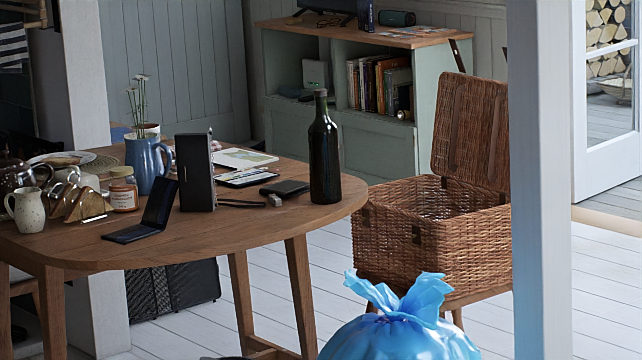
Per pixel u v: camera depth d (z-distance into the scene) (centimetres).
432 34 598.5
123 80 704.1
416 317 275.4
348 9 643.7
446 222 363.5
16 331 479.3
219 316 497.5
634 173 639.7
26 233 342.8
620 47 617.7
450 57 599.8
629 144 633.1
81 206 345.1
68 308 475.2
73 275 349.0
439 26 626.2
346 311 495.0
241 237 330.1
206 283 510.5
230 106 746.0
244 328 422.8
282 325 485.2
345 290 516.5
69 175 349.5
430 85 595.5
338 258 553.7
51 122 457.1
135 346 474.3
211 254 324.2
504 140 384.0
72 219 345.6
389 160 612.6
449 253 366.1
